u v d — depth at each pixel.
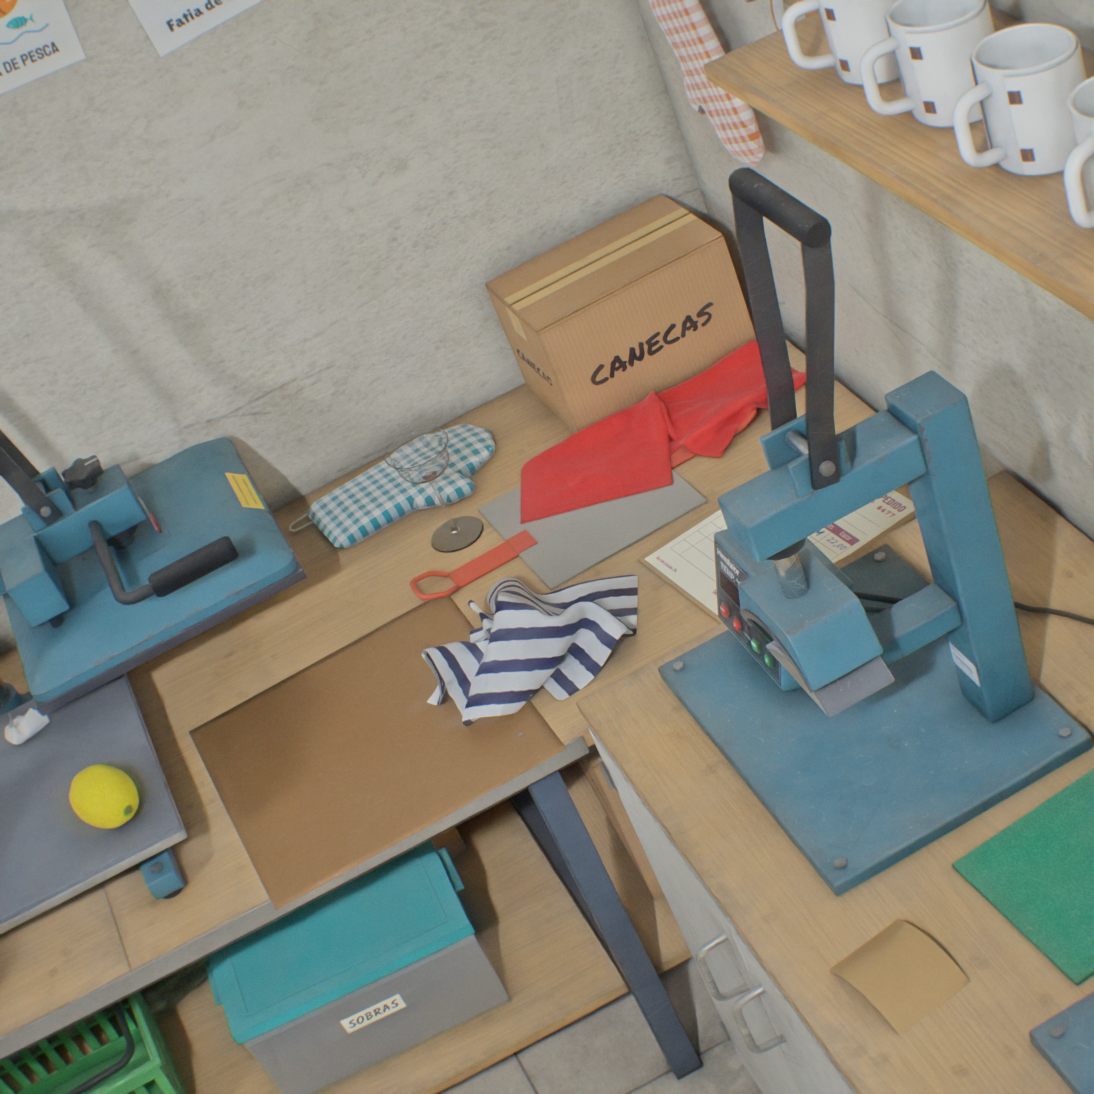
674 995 2.790
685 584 2.353
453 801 2.189
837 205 2.299
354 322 2.685
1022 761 1.828
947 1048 1.622
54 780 2.265
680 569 2.379
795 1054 1.904
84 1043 2.803
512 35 2.550
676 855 1.969
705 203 2.798
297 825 2.240
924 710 1.925
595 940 2.659
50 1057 2.718
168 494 2.498
